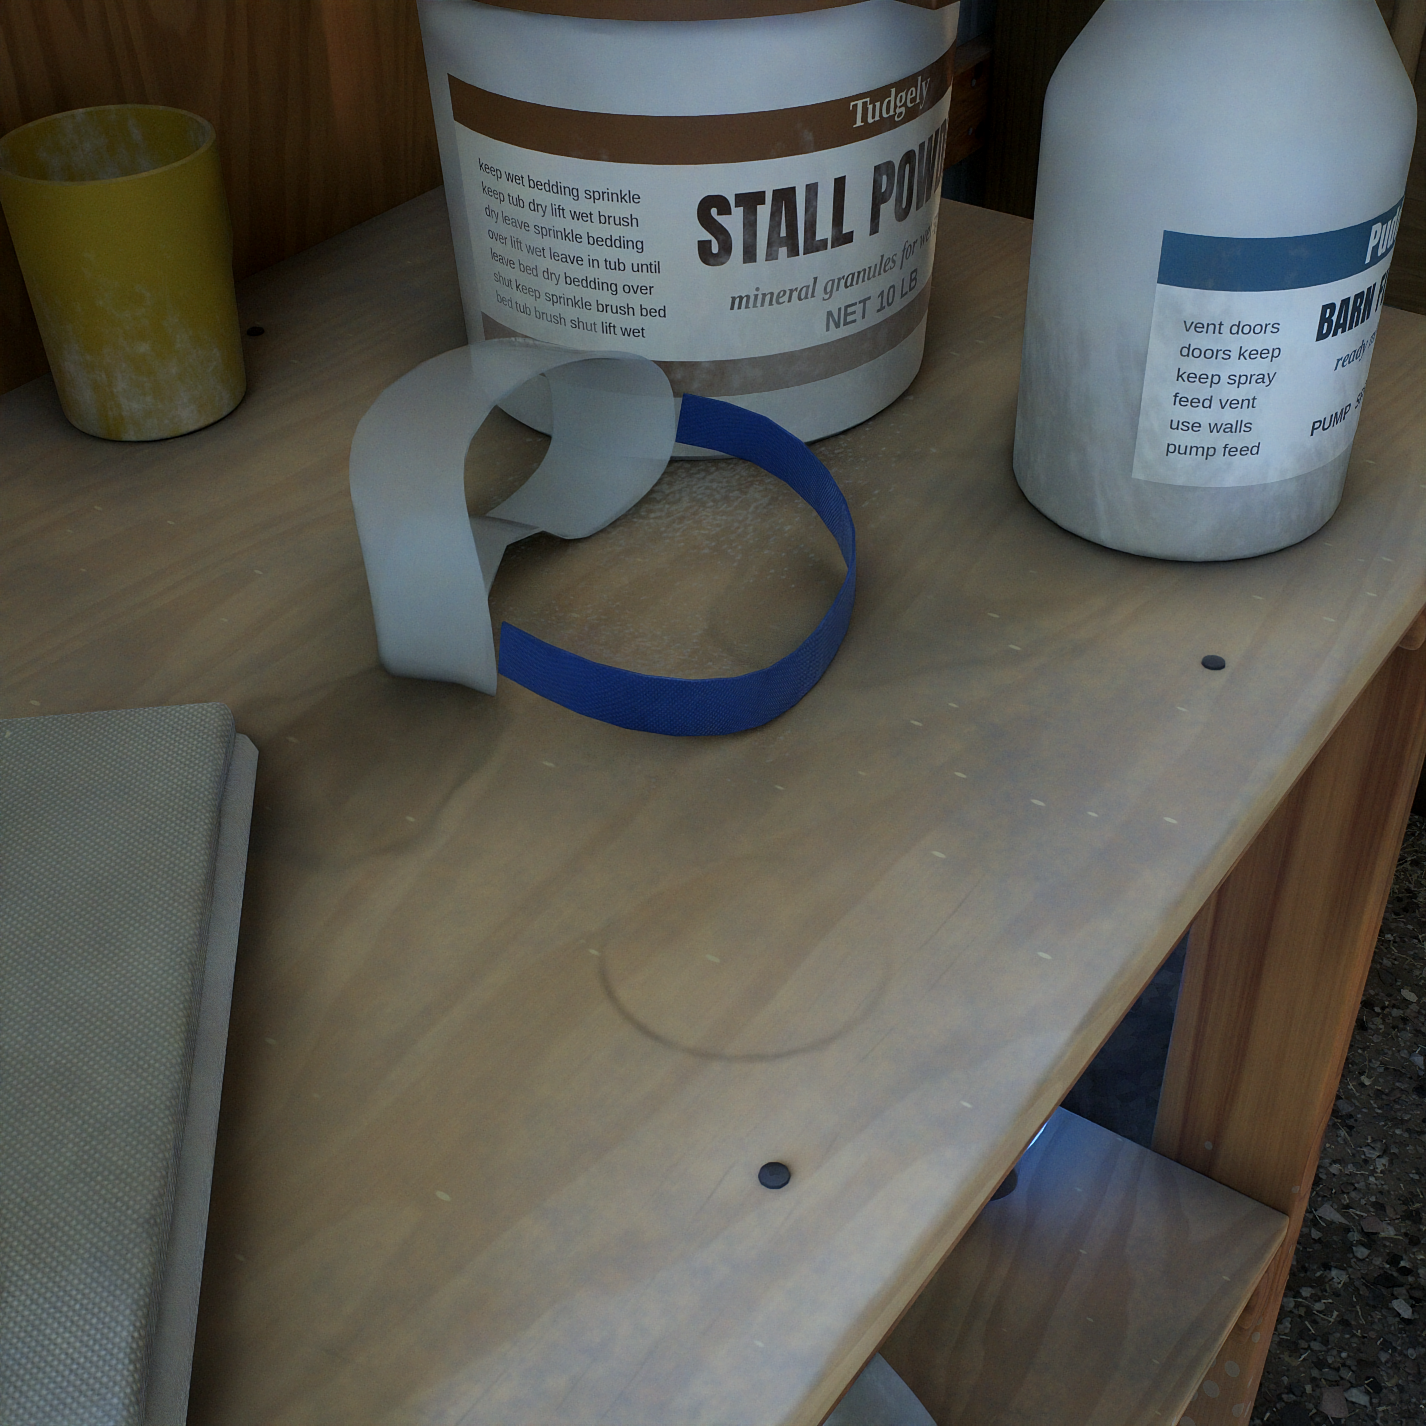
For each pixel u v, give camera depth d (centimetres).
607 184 67.7
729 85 65.2
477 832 57.3
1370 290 63.7
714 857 56.2
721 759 59.9
